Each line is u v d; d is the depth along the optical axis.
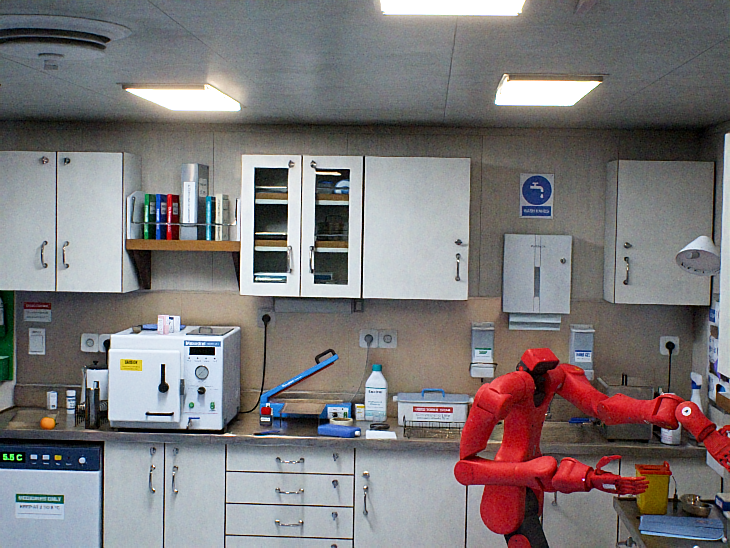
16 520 4.747
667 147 5.138
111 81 3.639
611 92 3.696
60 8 2.348
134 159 5.143
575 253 5.181
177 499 4.729
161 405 4.678
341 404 5.142
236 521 4.719
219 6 2.293
